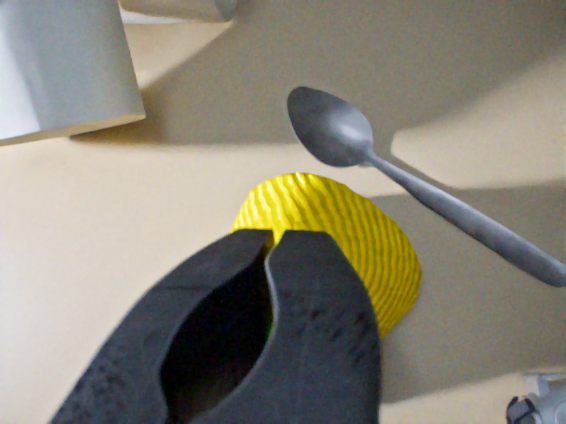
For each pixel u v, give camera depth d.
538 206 0.234
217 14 0.287
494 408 0.206
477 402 0.208
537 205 0.234
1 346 0.256
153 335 0.097
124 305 0.253
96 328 0.251
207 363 0.116
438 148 0.254
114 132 0.295
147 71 0.308
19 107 0.225
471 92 0.263
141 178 0.279
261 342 0.141
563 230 0.228
